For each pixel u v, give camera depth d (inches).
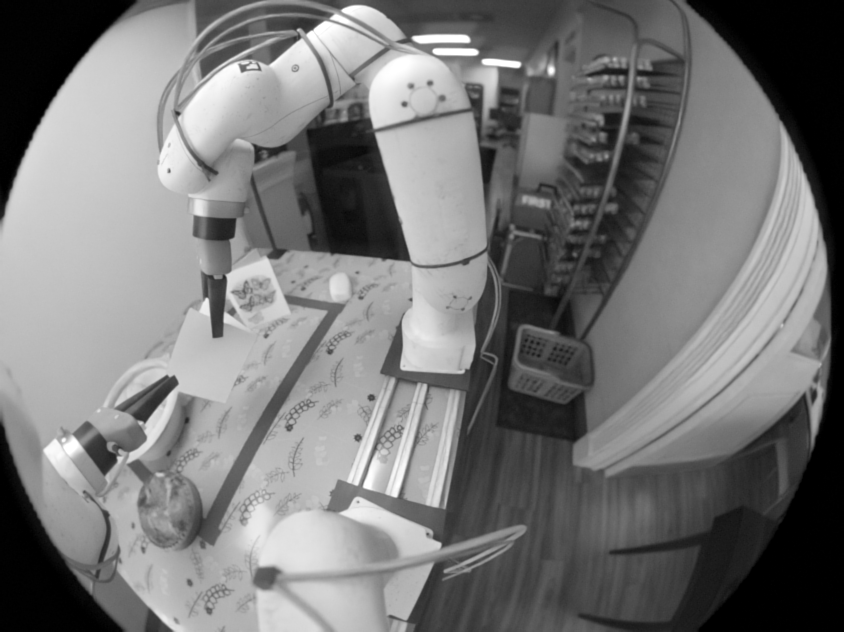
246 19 59.87
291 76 7.00
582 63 58.48
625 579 24.92
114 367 18.44
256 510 13.53
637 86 20.73
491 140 314.43
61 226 10.05
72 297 12.86
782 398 14.41
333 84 7.81
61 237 10.37
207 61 59.85
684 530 27.13
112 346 18.15
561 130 79.26
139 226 19.34
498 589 28.95
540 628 22.61
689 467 34.35
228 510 13.22
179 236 24.97
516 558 32.34
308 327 25.20
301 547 4.15
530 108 121.19
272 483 14.96
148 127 15.91
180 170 7.28
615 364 39.67
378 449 16.99
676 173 24.59
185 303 27.81
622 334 39.19
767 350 12.29
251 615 8.45
